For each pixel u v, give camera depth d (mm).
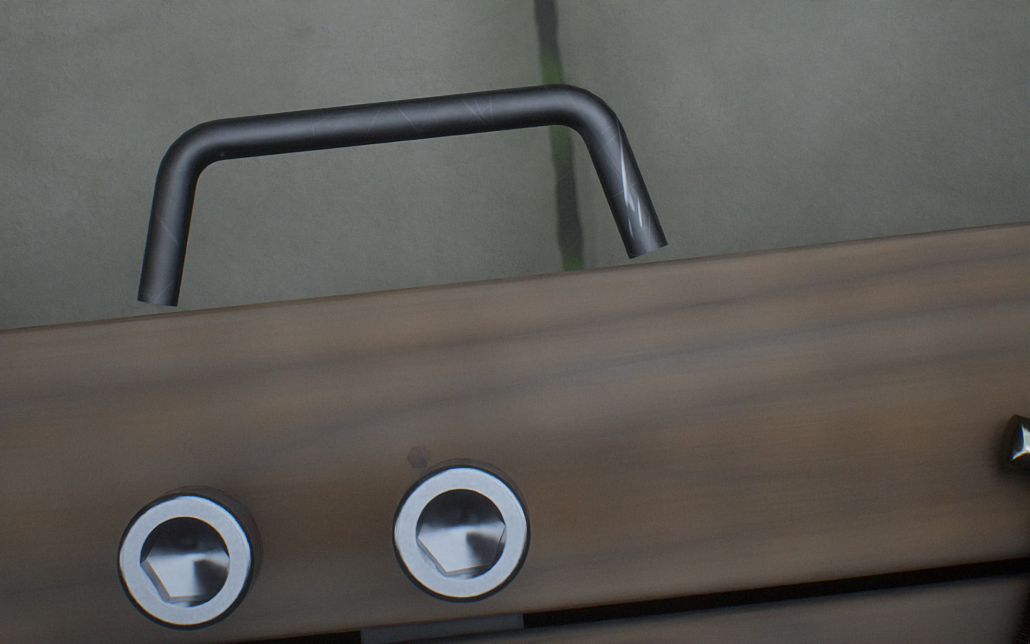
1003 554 621
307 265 1082
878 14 1089
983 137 1084
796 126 1085
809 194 1083
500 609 620
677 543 621
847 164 1084
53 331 626
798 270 625
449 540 574
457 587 561
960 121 1085
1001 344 624
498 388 624
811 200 1083
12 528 622
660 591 620
